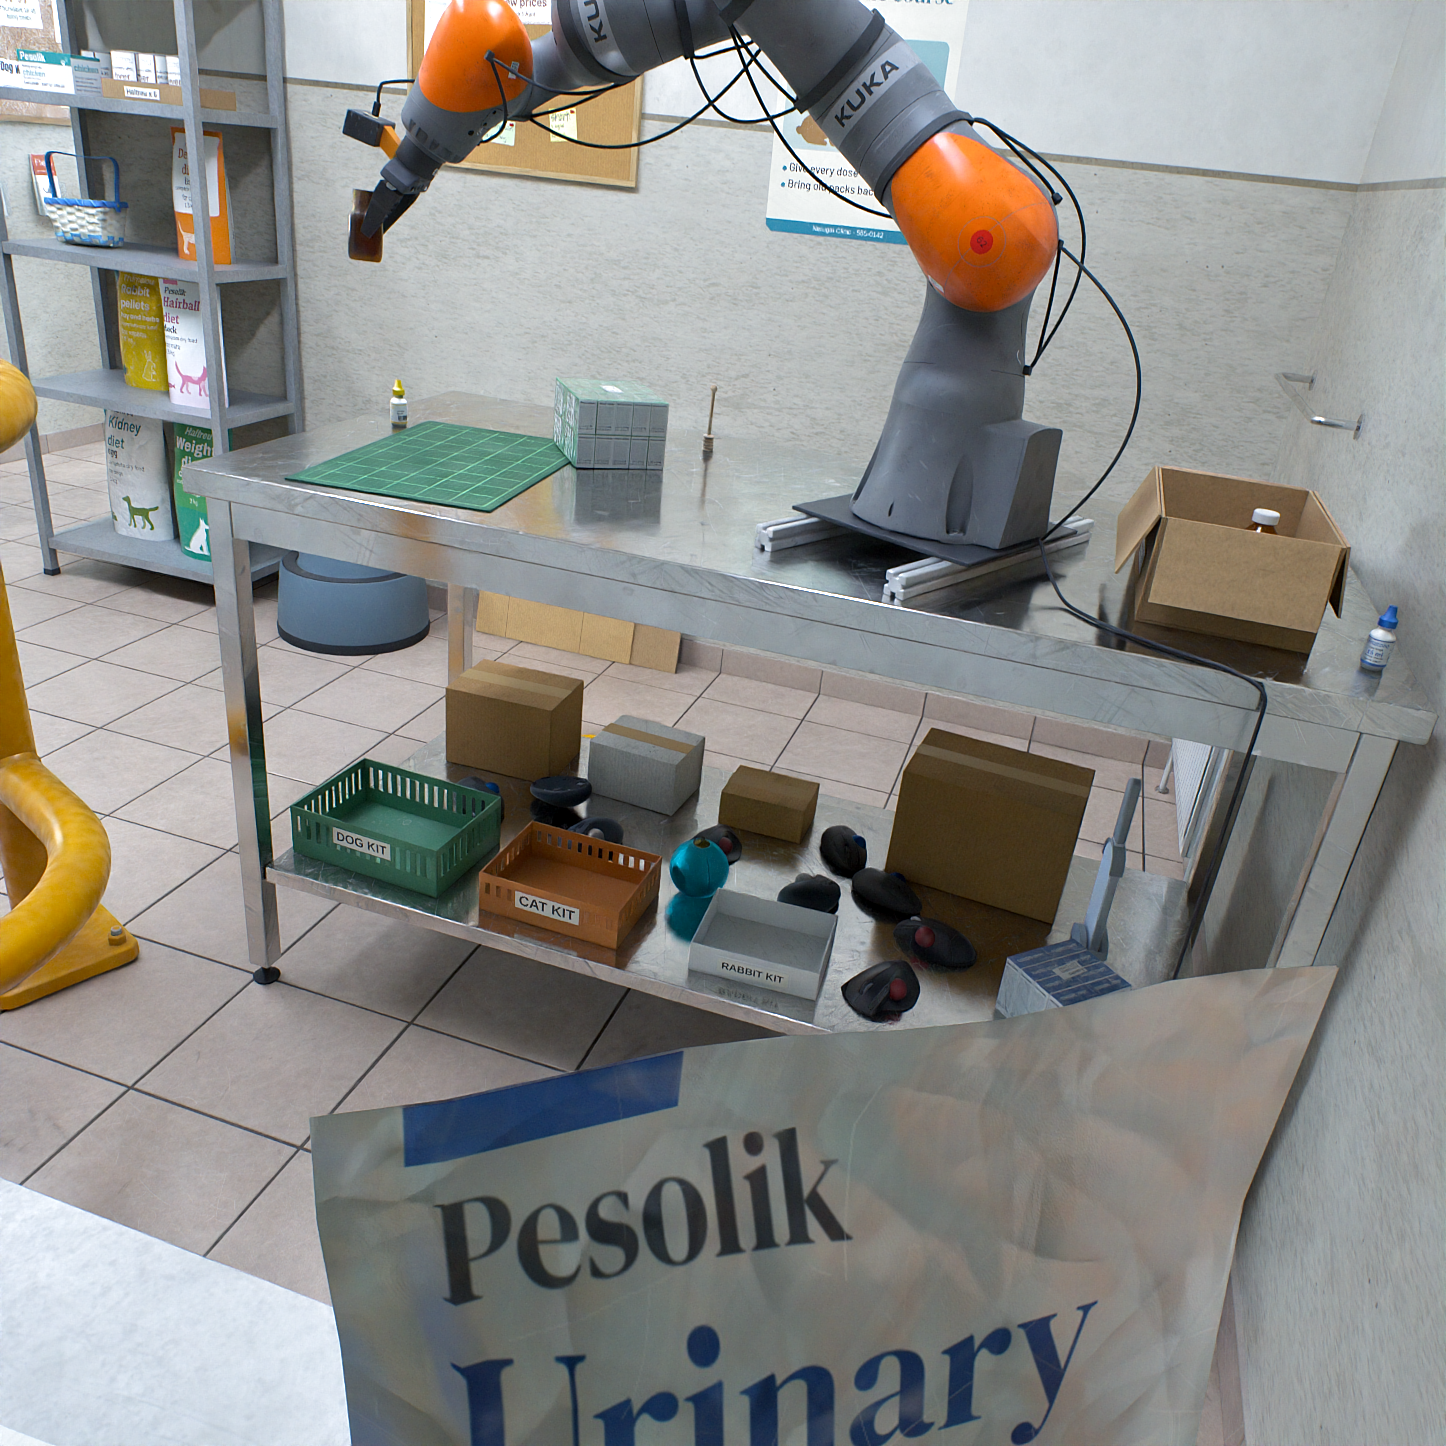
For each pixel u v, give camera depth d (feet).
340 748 9.206
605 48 4.746
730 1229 0.636
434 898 6.201
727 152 9.472
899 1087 0.657
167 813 8.129
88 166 11.197
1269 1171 5.047
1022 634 4.426
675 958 5.940
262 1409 1.500
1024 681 4.578
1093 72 8.488
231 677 5.819
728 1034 6.640
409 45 9.877
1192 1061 0.742
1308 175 8.326
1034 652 4.437
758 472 6.280
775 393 10.109
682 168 9.628
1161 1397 0.733
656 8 4.671
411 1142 0.565
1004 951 6.271
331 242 10.848
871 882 6.550
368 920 7.264
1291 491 5.191
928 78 4.556
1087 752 10.455
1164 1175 0.723
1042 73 8.588
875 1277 0.651
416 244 10.598
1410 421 5.548
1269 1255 4.787
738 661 11.183
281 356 11.478
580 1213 0.613
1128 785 5.941
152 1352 1.554
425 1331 0.598
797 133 9.255
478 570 5.155
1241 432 9.097
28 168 14.608
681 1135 0.635
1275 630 4.512
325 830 6.310
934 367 4.897
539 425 6.790
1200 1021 0.728
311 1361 1.564
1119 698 4.487
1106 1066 0.713
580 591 5.037
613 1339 0.611
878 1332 0.647
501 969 6.963
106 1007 6.350
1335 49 8.003
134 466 11.645
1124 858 6.018
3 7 13.794
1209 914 7.584
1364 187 8.020
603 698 10.509
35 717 9.178
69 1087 5.816
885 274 9.458
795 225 9.525
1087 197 8.804
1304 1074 4.875
